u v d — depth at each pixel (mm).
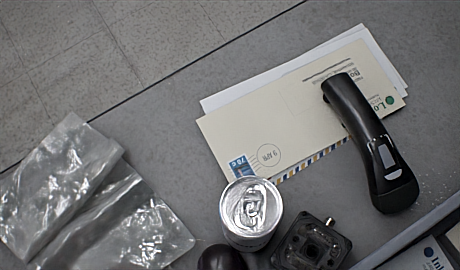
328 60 650
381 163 565
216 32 1674
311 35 668
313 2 682
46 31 1686
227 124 627
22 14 1707
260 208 453
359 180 611
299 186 610
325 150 621
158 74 1633
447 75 650
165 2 1710
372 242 590
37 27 1691
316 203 604
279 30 671
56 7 1712
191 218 601
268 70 649
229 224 451
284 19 675
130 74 1635
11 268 585
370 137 569
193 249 590
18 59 1657
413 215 598
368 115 578
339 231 594
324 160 619
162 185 613
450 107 637
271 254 588
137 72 1637
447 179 610
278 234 594
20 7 1716
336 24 672
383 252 460
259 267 584
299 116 629
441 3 681
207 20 1688
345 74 616
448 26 671
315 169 616
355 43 657
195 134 631
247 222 449
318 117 628
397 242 462
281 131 624
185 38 1669
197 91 647
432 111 636
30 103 1611
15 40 1678
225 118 629
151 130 633
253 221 449
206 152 624
